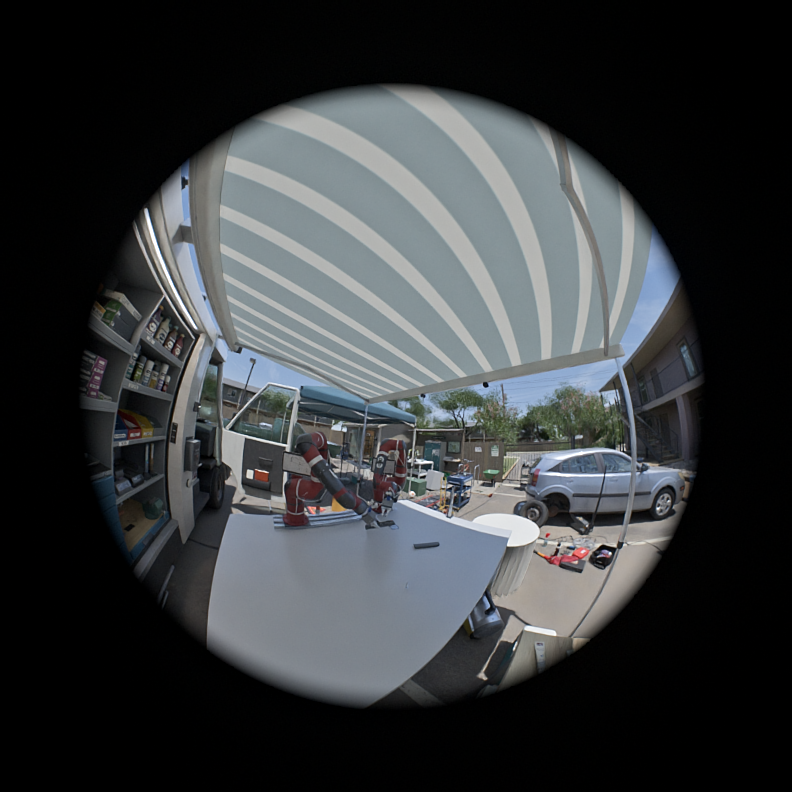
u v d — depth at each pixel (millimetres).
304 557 538
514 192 133
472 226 291
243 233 287
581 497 1225
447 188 195
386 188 222
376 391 2020
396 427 8431
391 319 798
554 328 538
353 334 967
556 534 1183
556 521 1527
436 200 240
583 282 253
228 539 385
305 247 423
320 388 2799
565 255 218
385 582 470
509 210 193
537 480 2074
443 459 7022
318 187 201
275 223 295
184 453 557
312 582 379
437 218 297
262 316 850
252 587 204
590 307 318
